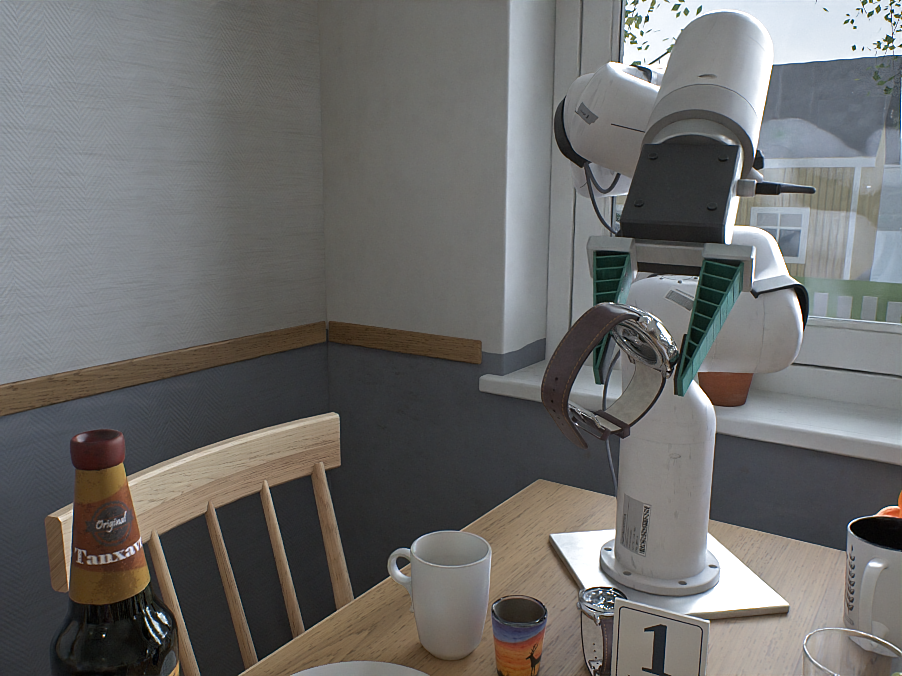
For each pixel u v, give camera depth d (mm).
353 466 1527
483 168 1250
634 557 794
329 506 1023
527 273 1325
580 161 901
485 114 1232
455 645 664
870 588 661
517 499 1029
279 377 1416
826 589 801
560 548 870
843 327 1136
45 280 1036
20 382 1015
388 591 793
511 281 1282
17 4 966
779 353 724
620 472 806
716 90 507
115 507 414
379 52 1328
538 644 637
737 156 482
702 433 757
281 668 665
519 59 1220
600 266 479
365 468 1510
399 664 672
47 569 1086
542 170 1327
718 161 483
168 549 1254
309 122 1404
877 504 1001
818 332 1151
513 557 867
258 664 673
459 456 1374
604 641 615
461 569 645
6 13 956
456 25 1235
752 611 748
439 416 1385
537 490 1060
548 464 1272
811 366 1170
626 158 623
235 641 1401
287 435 984
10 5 959
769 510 1081
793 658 683
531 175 1297
